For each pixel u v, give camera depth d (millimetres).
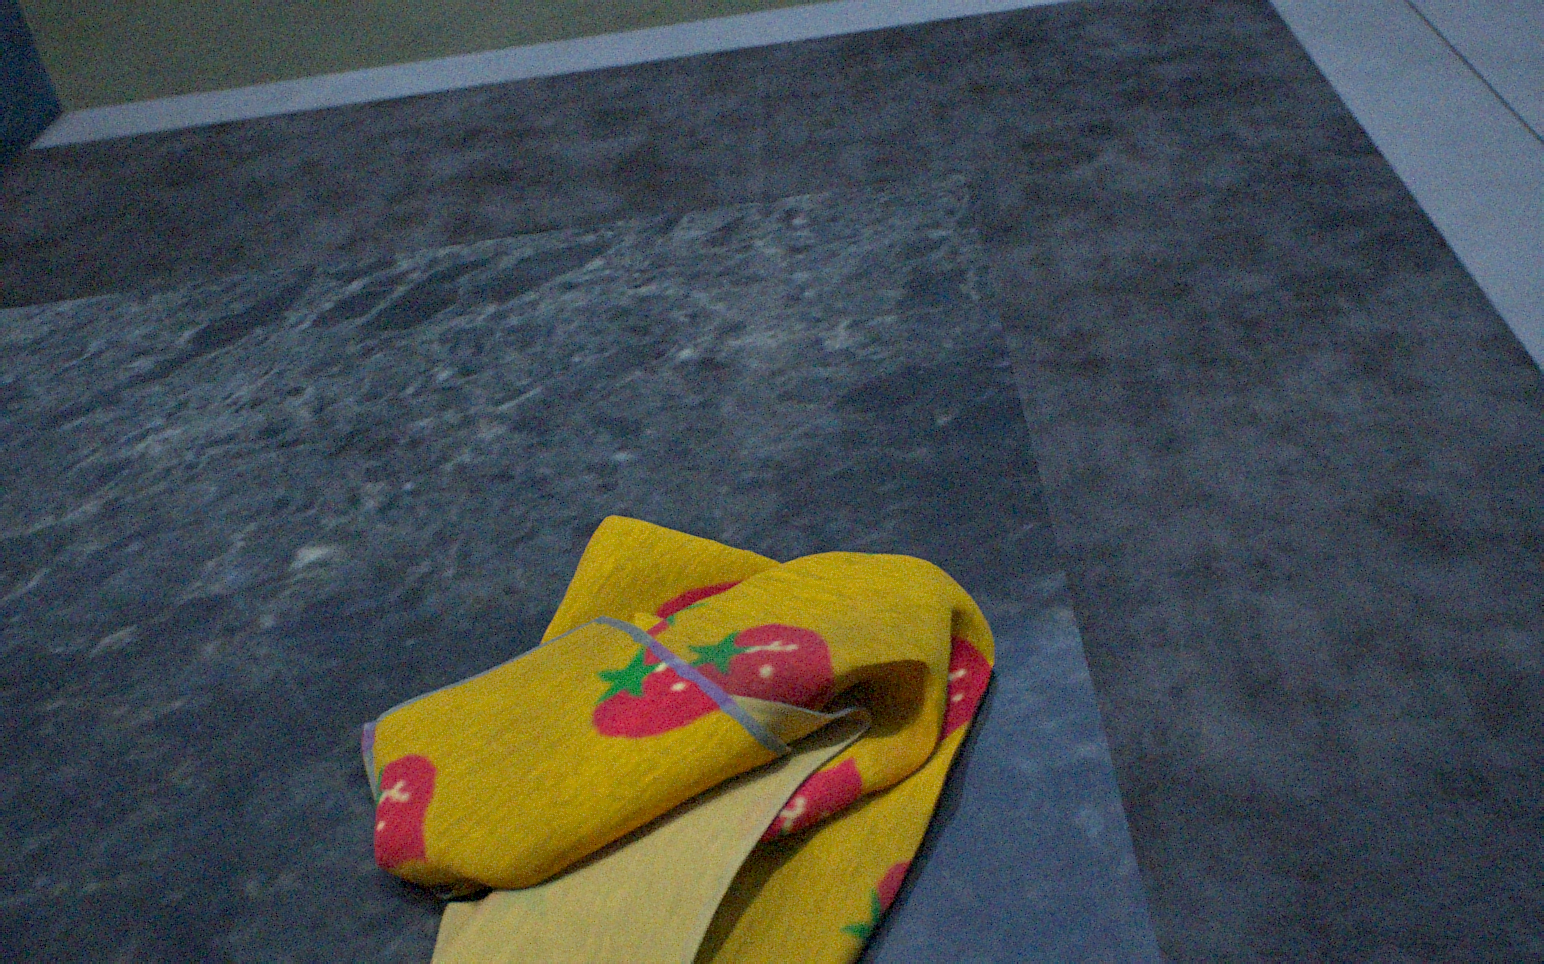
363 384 696
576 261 765
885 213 758
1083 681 476
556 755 437
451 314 739
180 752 511
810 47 3192
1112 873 416
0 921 462
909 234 736
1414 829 1372
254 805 486
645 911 407
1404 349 1983
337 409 681
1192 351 2052
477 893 443
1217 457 1856
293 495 629
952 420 603
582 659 474
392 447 648
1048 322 2166
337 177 2996
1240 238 2279
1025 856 425
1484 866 1329
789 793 427
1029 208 2458
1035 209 2452
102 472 667
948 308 674
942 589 473
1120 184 2479
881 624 458
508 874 422
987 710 472
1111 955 395
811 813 427
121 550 615
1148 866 1382
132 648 562
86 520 637
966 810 441
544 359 690
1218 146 2538
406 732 470
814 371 648
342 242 2744
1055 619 501
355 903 447
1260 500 1777
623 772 427
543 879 427
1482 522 1690
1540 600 1580
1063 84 2841
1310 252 2216
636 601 515
